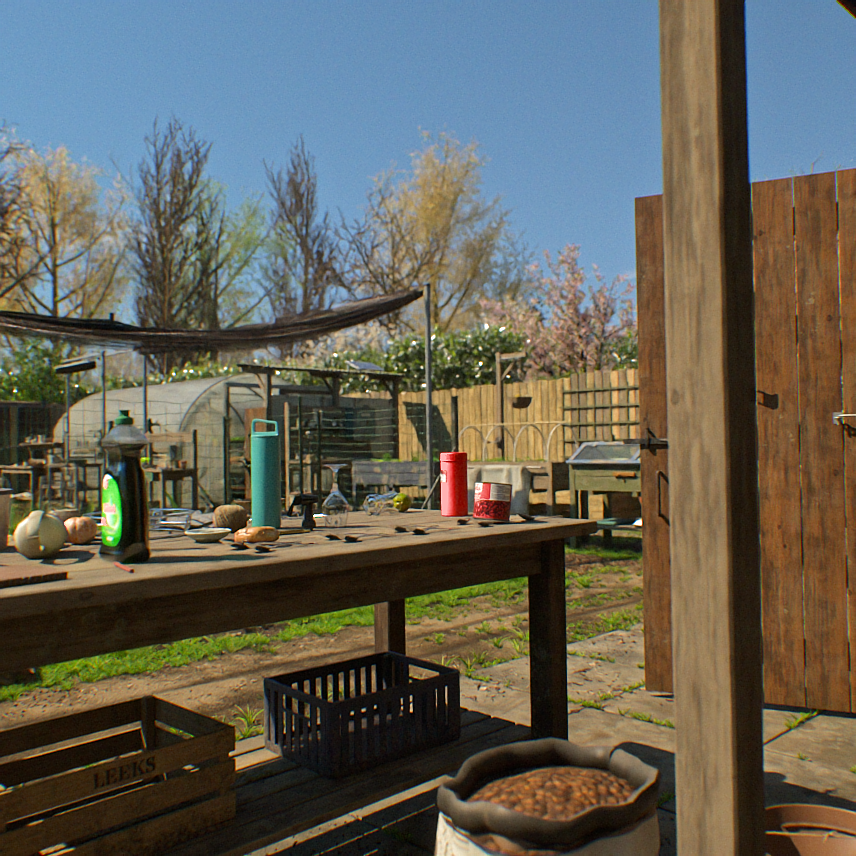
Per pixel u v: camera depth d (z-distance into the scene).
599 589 5.741
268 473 2.077
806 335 3.067
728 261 1.081
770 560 3.108
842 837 1.249
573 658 3.894
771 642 3.103
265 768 1.977
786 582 3.084
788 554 3.083
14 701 3.375
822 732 2.858
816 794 2.360
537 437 11.928
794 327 3.084
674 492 1.118
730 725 1.062
